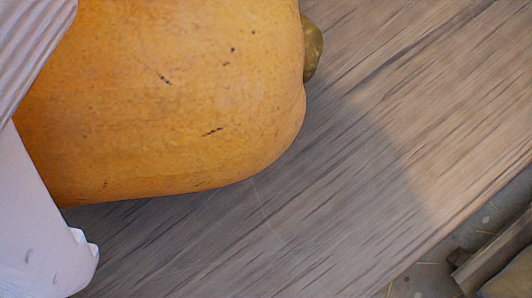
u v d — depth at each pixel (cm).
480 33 11.2
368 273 11.5
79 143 6.3
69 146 6.3
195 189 7.8
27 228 5.1
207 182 7.6
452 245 118.7
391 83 11.1
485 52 11.3
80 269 7.0
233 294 11.2
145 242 10.9
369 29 11.0
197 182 7.5
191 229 11.0
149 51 6.0
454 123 11.4
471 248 119.3
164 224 10.9
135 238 10.9
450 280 119.6
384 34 11.0
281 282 11.3
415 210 11.5
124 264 10.9
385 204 11.4
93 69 5.9
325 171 11.2
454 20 11.1
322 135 11.1
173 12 6.0
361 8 10.9
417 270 118.4
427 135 11.3
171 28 6.0
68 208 10.7
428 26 11.1
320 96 11.0
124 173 6.9
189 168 7.1
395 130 11.2
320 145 11.1
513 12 11.3
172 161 6.9
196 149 6.8
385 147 11.3
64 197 7.2
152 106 6.2
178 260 11.1
